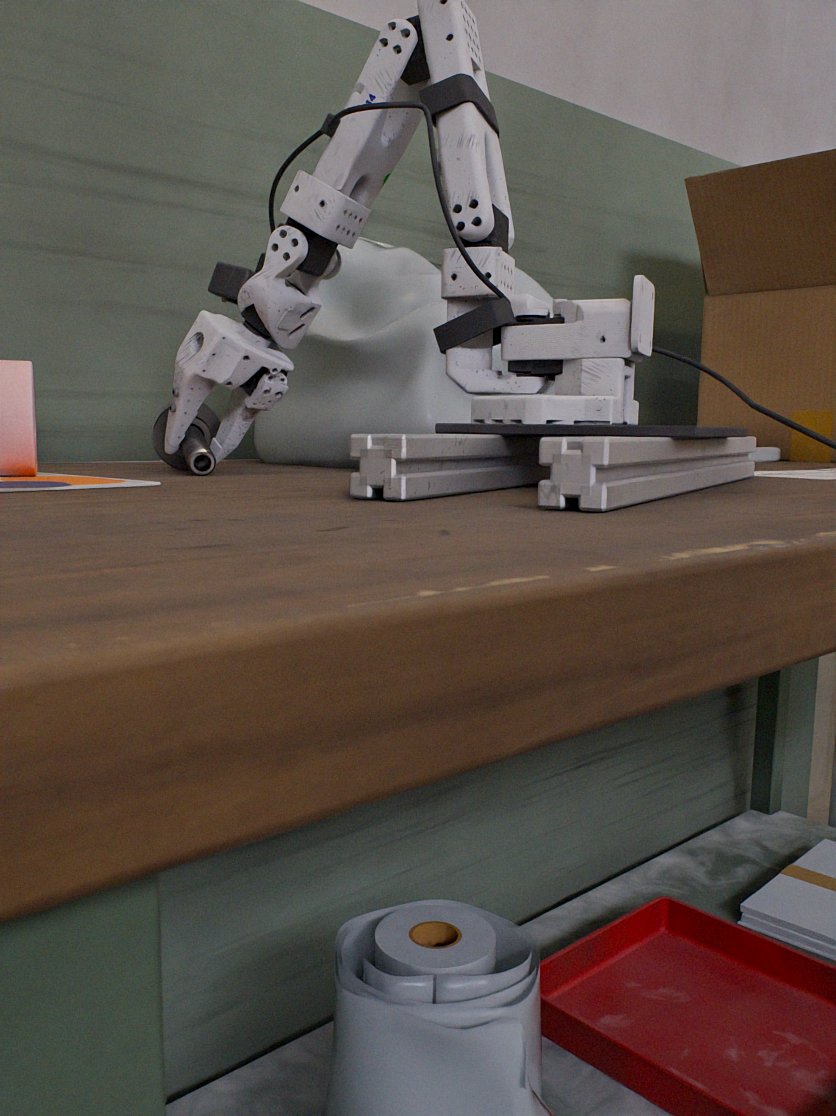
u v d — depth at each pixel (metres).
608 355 0.548
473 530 0.323
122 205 0.854
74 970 0.181
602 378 0.551
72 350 0.839
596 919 1.317
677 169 1.406
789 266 1.107
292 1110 0.942
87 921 0.182
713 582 0.263
